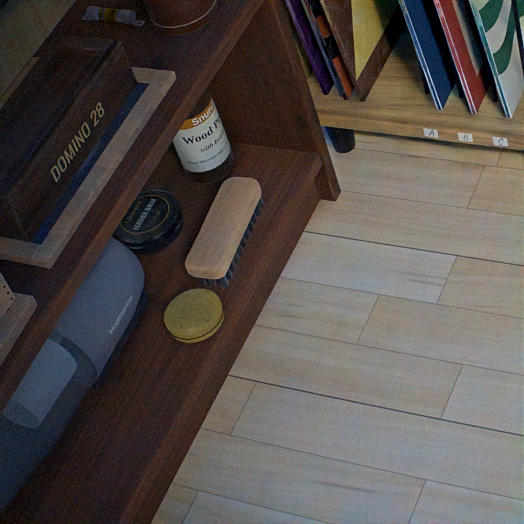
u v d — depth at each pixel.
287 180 1.439
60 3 1.308
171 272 1.374
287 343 1.382
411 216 1.478
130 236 1.388
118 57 1.167
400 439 1.272
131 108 1.179
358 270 1.435
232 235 1.347
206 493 1.267
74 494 1.196
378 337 1.366
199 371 1.274
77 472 1.213
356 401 1.313
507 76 1.406
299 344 1.378
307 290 1.428
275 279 1.440
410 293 1.400
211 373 1.331
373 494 1.234
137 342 1.314
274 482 1.262
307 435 1.295
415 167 1.531
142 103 1.177
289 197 1.420
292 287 1.435
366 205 1.502
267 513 1.239
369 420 1.295
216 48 1.228
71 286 1.056
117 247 1.284
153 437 1.227
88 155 1.144
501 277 1.392
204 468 1.288
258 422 1.316
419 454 1.256
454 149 1.540
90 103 1.137
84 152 1.138
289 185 1.433
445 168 1.521
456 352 1.334
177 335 1.293
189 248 1.394
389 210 1.490
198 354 1.289
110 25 1.287
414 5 1.376
